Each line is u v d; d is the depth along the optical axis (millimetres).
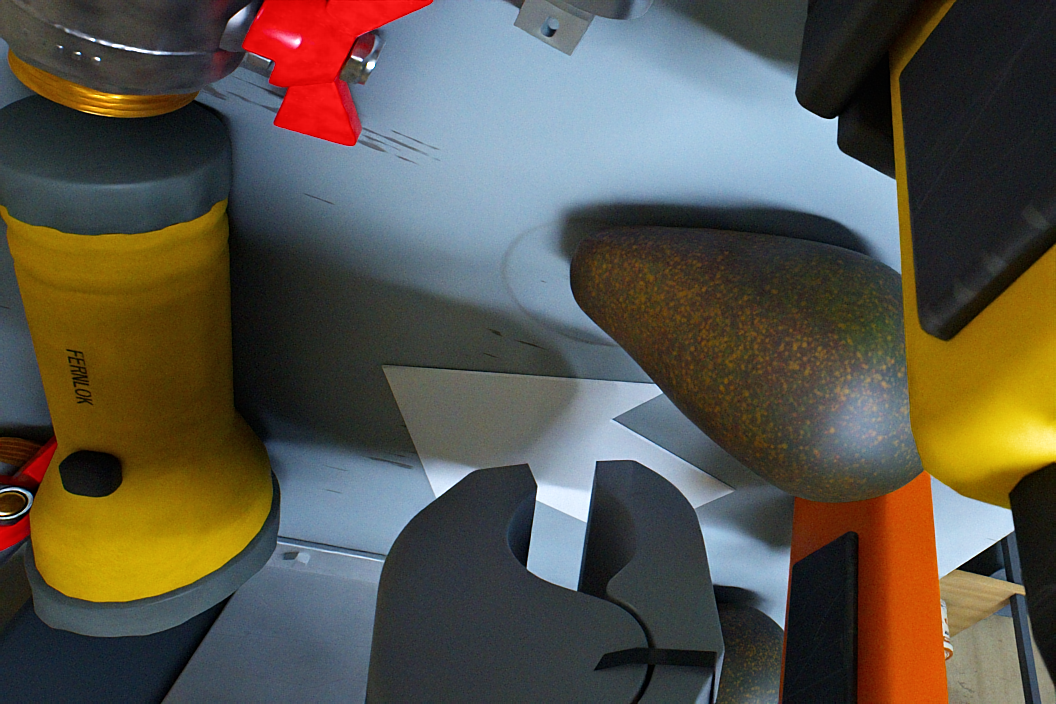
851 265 187
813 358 166
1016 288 67
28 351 221
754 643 338
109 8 123
